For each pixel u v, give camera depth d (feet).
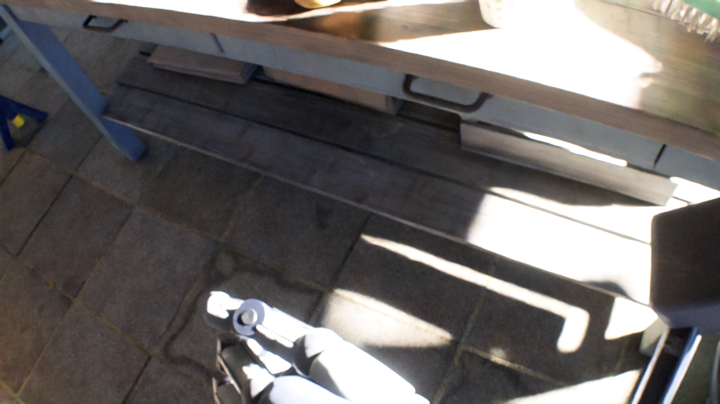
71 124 5.918
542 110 1.892
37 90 6.501
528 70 1.563
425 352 3.761
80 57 6.643
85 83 4.400
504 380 3.543
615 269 2.998
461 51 1.655
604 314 3.622
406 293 4.029
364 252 4.281
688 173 1.778
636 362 3.387
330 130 3.979
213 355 4.060
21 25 3.595
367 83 2.280
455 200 3.464
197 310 4.294
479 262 4.040
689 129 1.362
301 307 4.139
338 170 3.772
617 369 3.399
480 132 3.382
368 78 2.245
